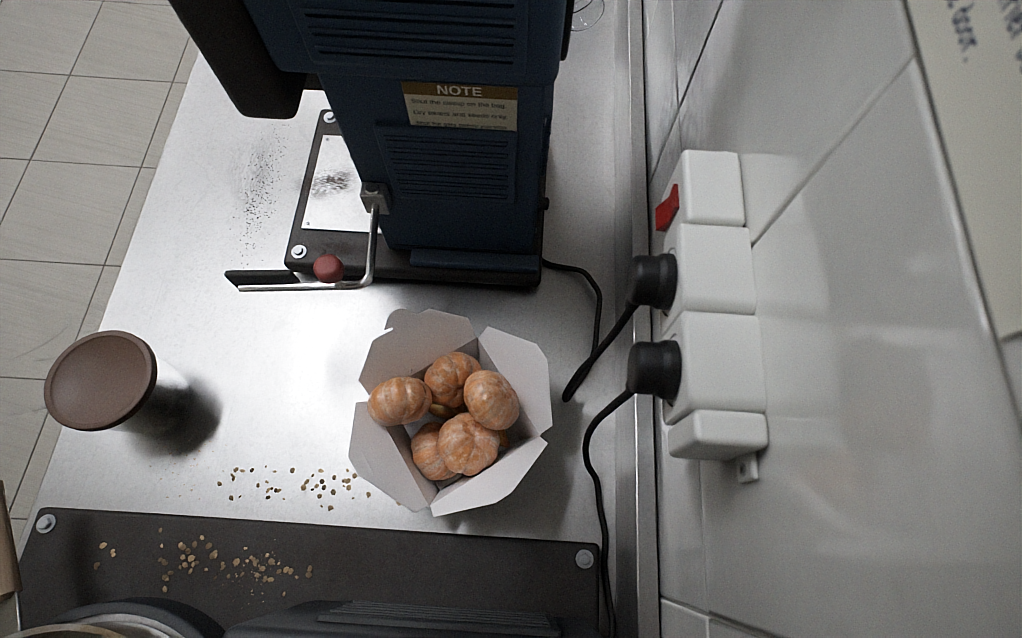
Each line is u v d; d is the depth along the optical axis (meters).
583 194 0.719
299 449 0.595
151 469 0.585
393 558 0.530
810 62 0.265
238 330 0.643
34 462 1.356
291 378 0.624
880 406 0.198
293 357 0.633
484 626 0.395
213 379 0.622
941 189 0.176
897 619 0.184
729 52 0.377
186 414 0.607
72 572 0.521
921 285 0.182
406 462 0.534
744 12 0.354
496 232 0.596
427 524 0.570
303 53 0.377
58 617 0.475
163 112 1.753
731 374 0.292
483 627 0.394
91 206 1.623
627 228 0.610
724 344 0.298
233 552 0.529
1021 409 0.144
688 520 0.404
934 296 0.176
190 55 1.841
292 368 0.628
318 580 0.522
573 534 0.569
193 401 0.612
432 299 0.662
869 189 0.213
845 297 0.224
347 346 0.639
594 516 0.575
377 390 0.517
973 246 0.159
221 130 0.748
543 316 0.656
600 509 0.570
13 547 0.453
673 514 0.442
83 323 1.490
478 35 0.349
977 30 0.164
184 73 1.813
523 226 0.581
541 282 0.672
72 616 0.474
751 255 0.319
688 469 0.412
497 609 0.515
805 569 0.241
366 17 0.344
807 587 0.239
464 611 0.449
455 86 0.403
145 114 1.749
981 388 0.156
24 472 1.349
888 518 0.191
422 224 0.590
